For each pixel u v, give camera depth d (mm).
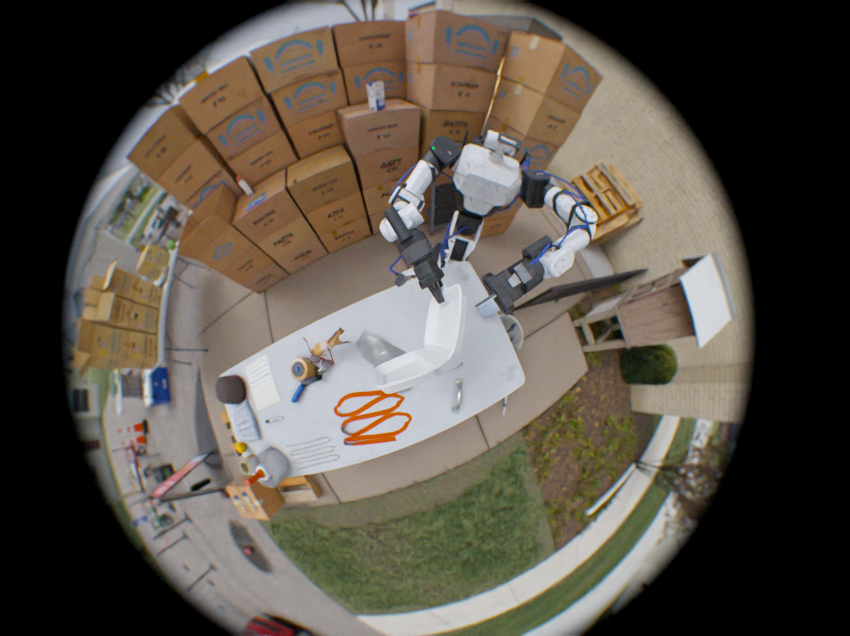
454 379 787
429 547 1128
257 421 725
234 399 668
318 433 730
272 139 616
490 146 369
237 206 822
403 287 865
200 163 396
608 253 1796
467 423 1430
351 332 822
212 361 1484
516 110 470
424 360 453
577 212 323
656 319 587
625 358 1399
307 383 773
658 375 843
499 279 400
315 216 1187
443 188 1255
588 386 1460
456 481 1313
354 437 729
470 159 439
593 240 1678
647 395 1088
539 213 1920
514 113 496
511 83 335
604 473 1191
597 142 930
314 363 793
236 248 978
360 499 1270
